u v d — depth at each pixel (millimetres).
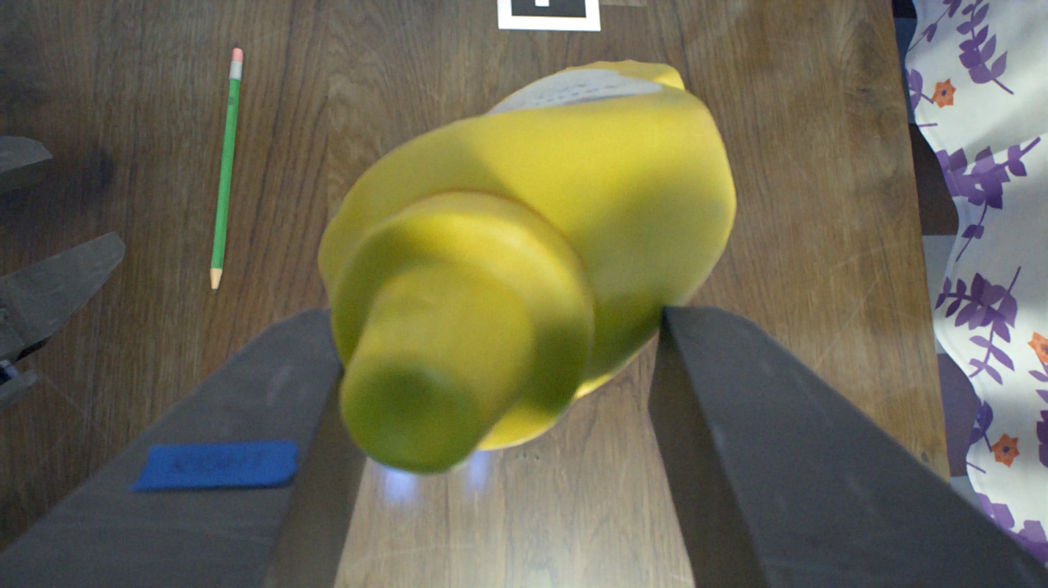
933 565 65
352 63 438
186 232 408
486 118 100
